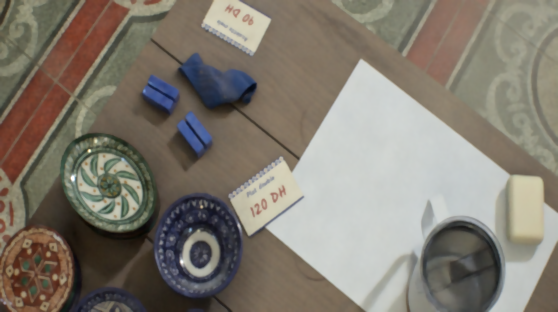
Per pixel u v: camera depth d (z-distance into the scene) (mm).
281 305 972
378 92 1046
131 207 974
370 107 1040
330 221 999
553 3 1890
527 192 979
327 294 974
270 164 1021
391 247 988
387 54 1061
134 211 972
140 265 991
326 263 984
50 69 1877
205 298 977
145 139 1037
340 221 999
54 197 1018
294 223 1000
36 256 955
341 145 1027
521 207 973
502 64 1848
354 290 974
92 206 975
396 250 986
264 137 1033
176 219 972
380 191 1008
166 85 1040
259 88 1052
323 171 1017
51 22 1912
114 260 993
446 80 1840
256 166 1023
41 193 1790
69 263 951
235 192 1013
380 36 1875
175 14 1087
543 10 1885
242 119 1041
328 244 991
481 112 1816
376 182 1011
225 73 1035
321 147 1026
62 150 1818
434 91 1045
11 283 947
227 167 1023
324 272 981
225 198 1012
